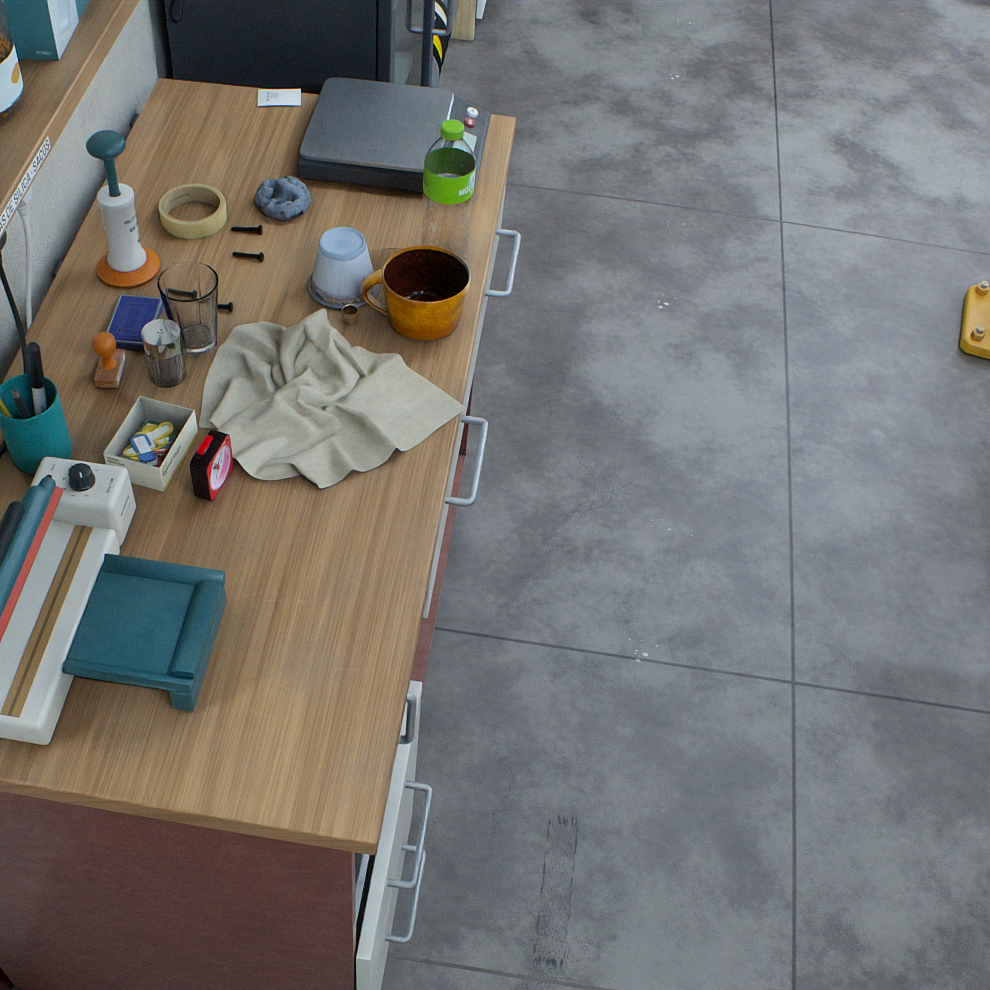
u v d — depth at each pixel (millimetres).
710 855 2076
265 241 1636
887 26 3613
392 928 1992
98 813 1213
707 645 2316
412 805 1958
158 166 1726
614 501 2508
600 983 1948
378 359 1503
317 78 1928
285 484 1398
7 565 1153
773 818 2117
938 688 2274
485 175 1730
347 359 1478
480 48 3449
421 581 1326
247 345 1514
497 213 1683
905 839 2099
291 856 1219
